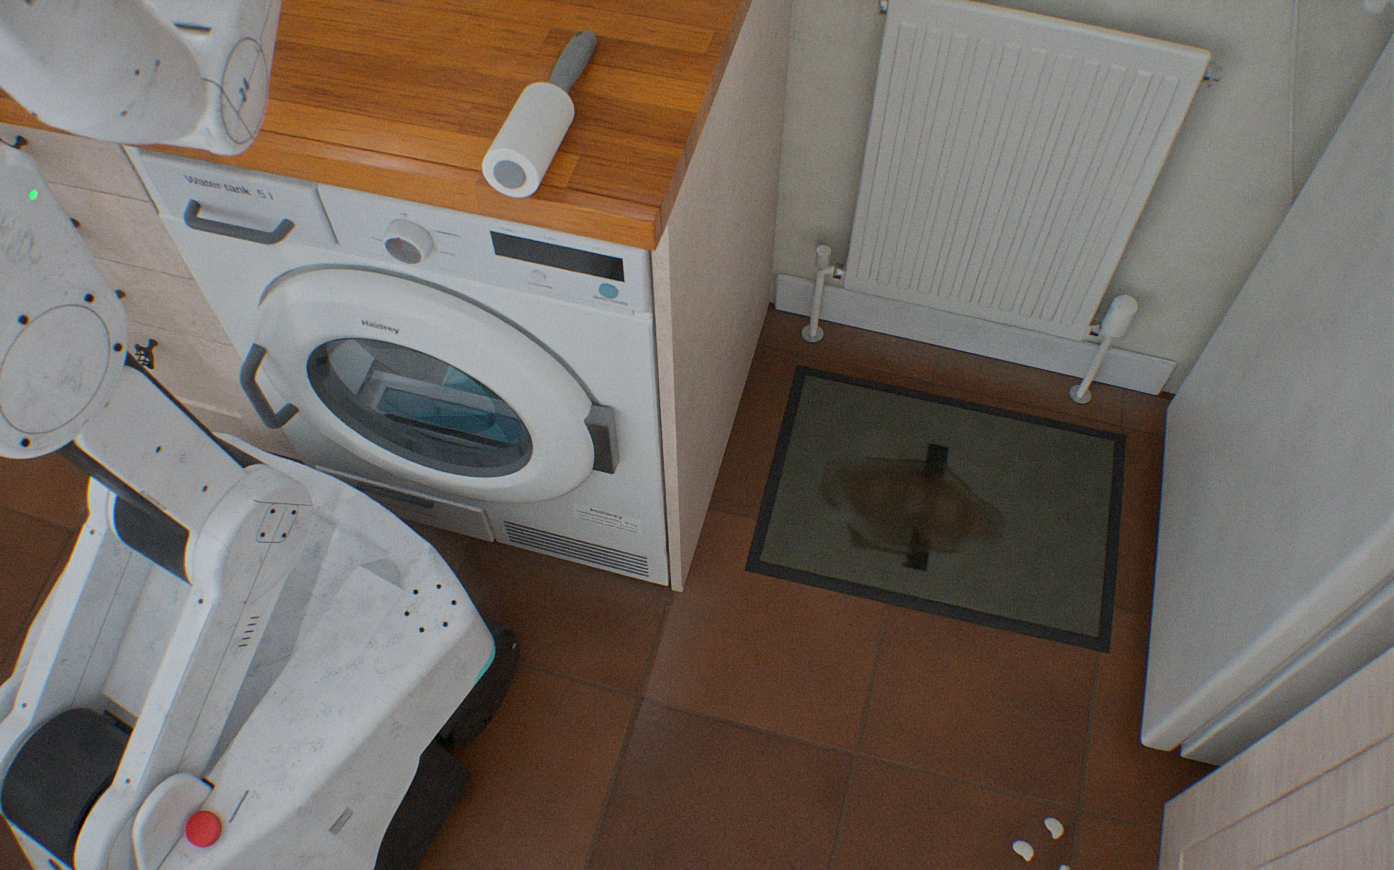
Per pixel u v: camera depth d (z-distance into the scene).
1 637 1.748
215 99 0.710
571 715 1.688
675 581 1.759
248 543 1.182
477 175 1.026
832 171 1.759
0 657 1.730
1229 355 1.611
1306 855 1.126
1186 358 1.887
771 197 1.762
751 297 1.800
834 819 1.606
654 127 1.055
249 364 1.369
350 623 1.363
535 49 1.113
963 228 1.688
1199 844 1.437
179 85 0.661
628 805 1.619
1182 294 1.764
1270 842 1.223
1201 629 1.462
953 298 1.834
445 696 1.412
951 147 1.568
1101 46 1.359
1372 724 1.052
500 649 1.579
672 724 1.680
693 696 1.702
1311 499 1.196
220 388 1.653
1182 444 1.757
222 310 1.418
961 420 1.940
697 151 1.109
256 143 1.053
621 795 1.626
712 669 1.724
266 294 1.363
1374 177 1.197
